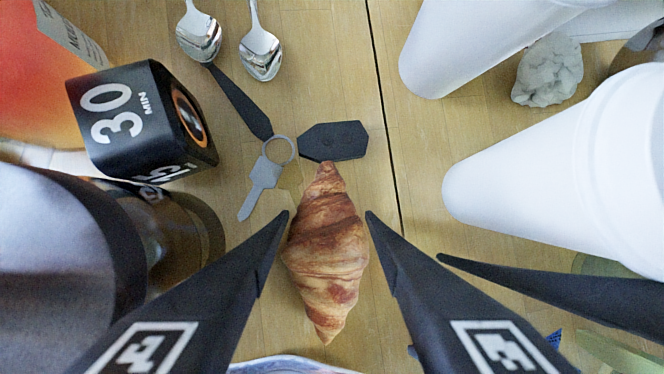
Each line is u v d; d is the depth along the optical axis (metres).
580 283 0.109
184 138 0.127
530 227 0.125
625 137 0.080
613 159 0.082
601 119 0.088
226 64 0.189
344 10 0.206
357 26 0.206
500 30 0.119
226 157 0.183
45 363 0.069
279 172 0.185
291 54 0.197
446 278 0.087
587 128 0.088
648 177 0.075
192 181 0.179
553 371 0.053
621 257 0.087
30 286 0.070
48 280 0.071
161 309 0.070
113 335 0.061
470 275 0.201
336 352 0.182
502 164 0.134
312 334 0.181
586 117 0.089
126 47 0.181
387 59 0.207
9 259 0.070
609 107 0.087
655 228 0.077
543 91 0.197
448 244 0.201
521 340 0.061
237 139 0.186
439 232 0.200
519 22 0.112
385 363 0.186
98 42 0.178
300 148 0.180
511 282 0.120
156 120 0.122
